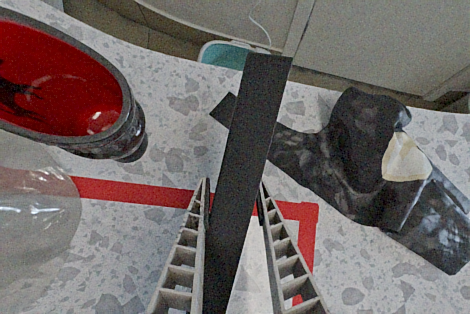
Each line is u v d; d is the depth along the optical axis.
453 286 0.367
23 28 0.204
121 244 0.291
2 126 0.191
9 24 0.202
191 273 0.096
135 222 0.296
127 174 0.301
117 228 0.292
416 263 0.361
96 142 0.200
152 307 0.084
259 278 0.316
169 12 1.109
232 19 1.078
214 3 1.027
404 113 0.305
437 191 0.354
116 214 0.293
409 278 0.356
